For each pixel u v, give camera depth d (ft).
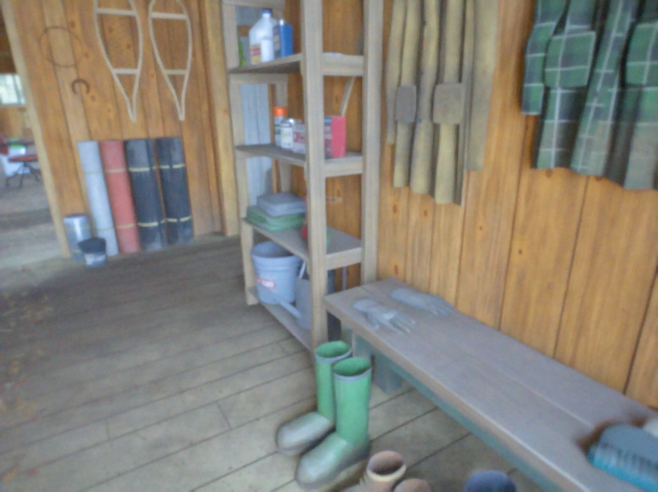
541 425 3.193
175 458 4.845
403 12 4.662
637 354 3.419
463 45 4.190
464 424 3.761
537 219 3.954
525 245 4.114
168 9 10.952
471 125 4.102
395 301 5.192
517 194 4.107
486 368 3.876
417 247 5.479
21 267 10.675
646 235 3.207
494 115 4.143
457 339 4.350
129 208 11.309
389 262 6.058
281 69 6.398
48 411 5.625
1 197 18.933
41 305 8.589
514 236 4.202
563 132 3.473
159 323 7.833
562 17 3.286
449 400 3.628
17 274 10.231
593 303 3.649
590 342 3.735
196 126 12.110
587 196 3.526
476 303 4.791
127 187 11.185
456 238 4.869
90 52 10.347
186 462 4.788
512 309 4.384
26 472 4.696
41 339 7.380
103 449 4.990
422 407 5.573
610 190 3.365
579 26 3.187
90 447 5.032
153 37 10.803
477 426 3.626
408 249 5.642
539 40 3.391
